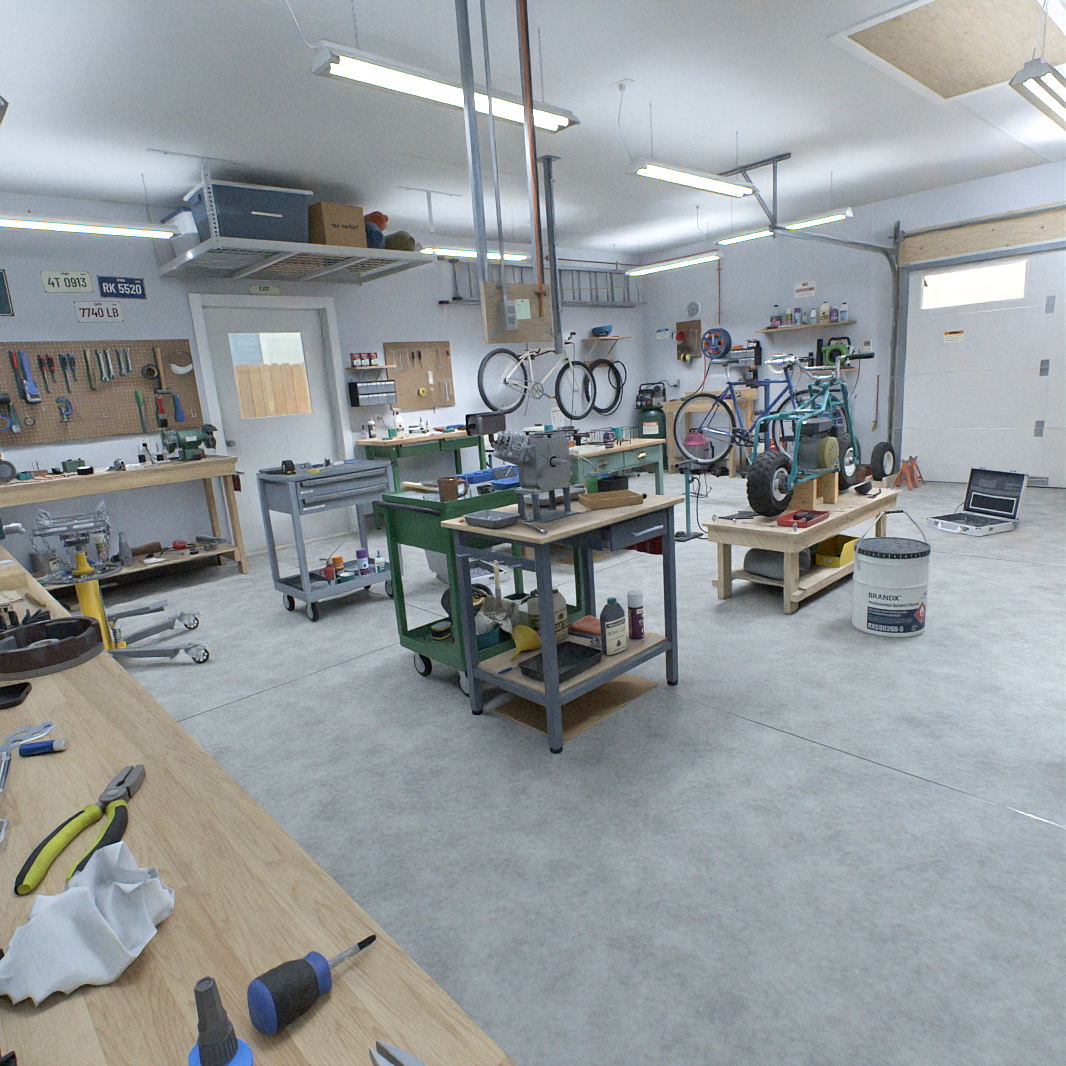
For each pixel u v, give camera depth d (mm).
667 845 1931
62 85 3109
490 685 3033
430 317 6848
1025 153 5436
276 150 4130
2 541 4724
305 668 3377
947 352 6567
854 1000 1426
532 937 1649
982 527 4789
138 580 5314
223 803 712
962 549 4528
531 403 7901
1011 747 2275
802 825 1972
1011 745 2286
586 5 2768
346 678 3222
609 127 4166
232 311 5661
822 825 1966
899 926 1601
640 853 1908
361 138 4039
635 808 2105
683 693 2823
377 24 2793
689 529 5336
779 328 7567
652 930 1643
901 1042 1332
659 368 9058
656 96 3746
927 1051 1311
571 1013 1445
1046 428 6149
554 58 3208
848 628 3365
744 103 3944
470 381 7275
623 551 5122
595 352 8529
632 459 4835
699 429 6642
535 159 2765
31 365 4701
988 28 3219
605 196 5784
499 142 4283
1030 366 6121
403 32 2871
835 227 7119
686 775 2255
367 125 3848
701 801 2115
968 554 4410
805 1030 1370
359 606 4287
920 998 1420
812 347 7544
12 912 578
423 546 2906
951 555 4416
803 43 3247
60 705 981
